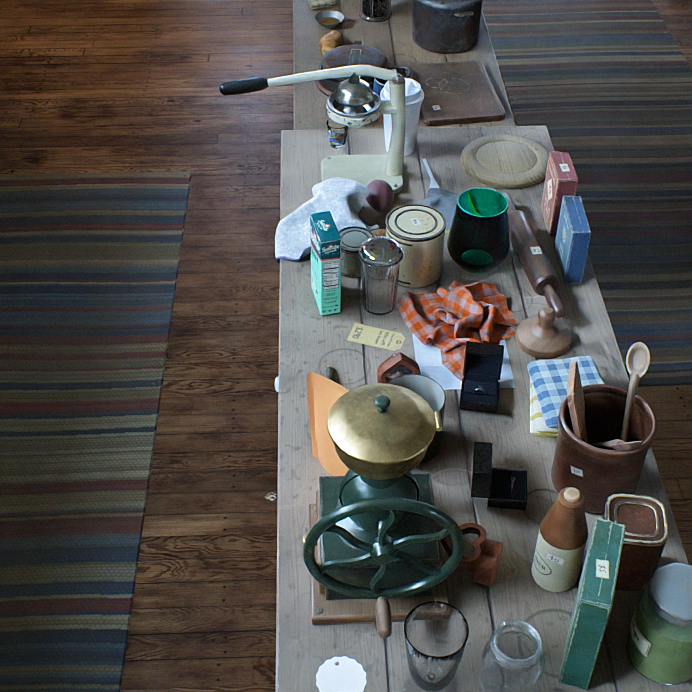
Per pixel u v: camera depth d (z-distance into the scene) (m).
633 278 3.342
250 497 2.715
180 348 3.114
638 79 4.240
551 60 4.350
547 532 1.525
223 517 2.668
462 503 1.715
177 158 3.835
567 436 1.628
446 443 1.808
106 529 2.635
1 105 4.097
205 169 3.784
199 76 4.261
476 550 1.553
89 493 2.717
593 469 1.632
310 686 1.482
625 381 1.917
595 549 1.406
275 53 4.399
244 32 4.531
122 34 4.516
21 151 3.866
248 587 2.519
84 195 3.660
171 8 4.692
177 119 4.026
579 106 4.090
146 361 3.068
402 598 1.565
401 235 2.026
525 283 2.115
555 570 1.556
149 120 4.021
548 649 1.524
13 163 3.810
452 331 1.989
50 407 2.935
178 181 3.722
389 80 2.212
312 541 1.415
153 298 3.269
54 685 2.330
